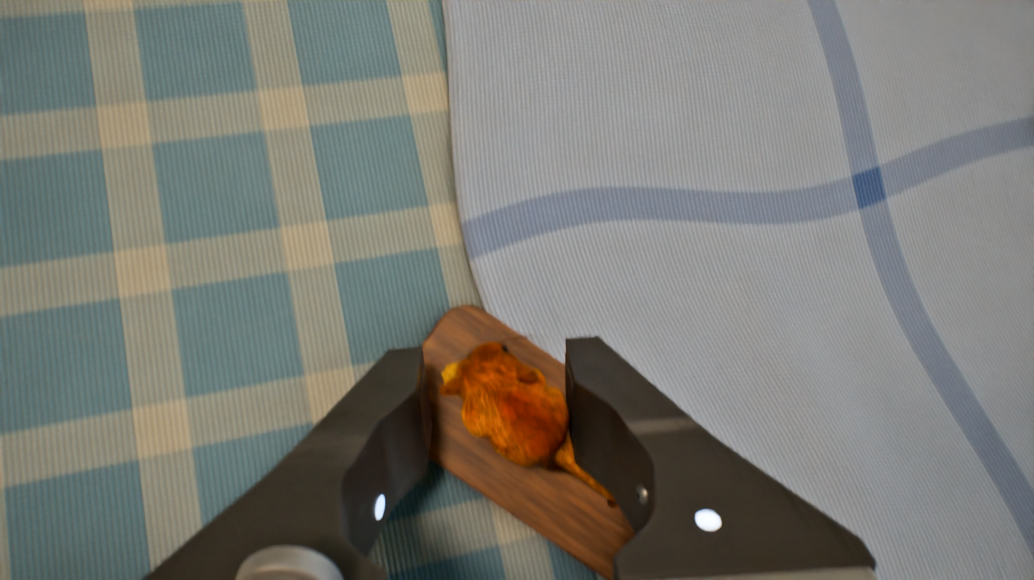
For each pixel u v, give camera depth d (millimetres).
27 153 193
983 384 233
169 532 179
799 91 246
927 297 237
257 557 101
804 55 250
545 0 235
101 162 197
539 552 195
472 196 213
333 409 153
